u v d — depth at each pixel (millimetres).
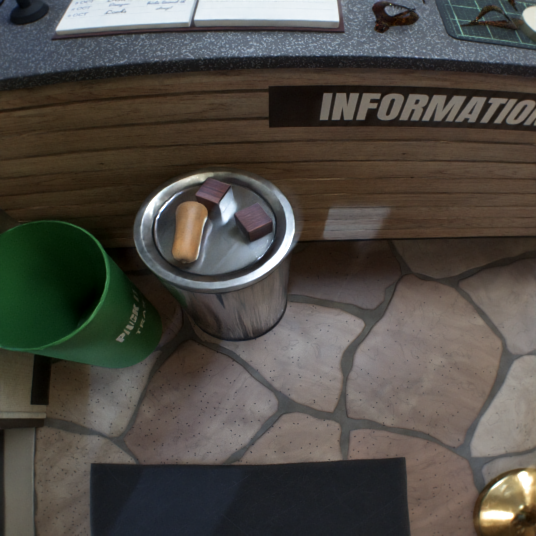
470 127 802
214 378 1303
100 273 1214
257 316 1078
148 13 605
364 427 1249
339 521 1136
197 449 1222
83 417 1254
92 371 1308
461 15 628
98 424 1246
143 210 840
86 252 1059
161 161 897
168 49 590
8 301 997
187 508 1150
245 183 872
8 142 784
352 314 1381
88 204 1069
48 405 1265
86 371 1308
